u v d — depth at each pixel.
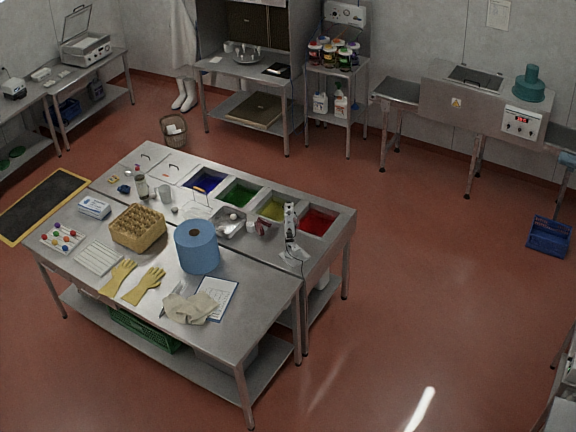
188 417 3.522
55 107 5.762
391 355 3.873
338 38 5.490
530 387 3.535
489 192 5.269
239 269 3.391
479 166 5.387
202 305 3.162
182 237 3.277
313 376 3.768
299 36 5.196
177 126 6.261
